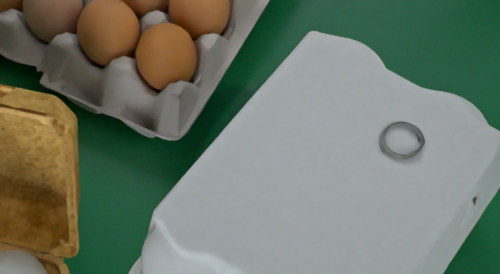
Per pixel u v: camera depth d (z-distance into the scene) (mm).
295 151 530
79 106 677
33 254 576
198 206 511
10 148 577
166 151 656
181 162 651
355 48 569
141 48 622
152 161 651
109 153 655
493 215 625
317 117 542
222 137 535
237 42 667
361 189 516
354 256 494
